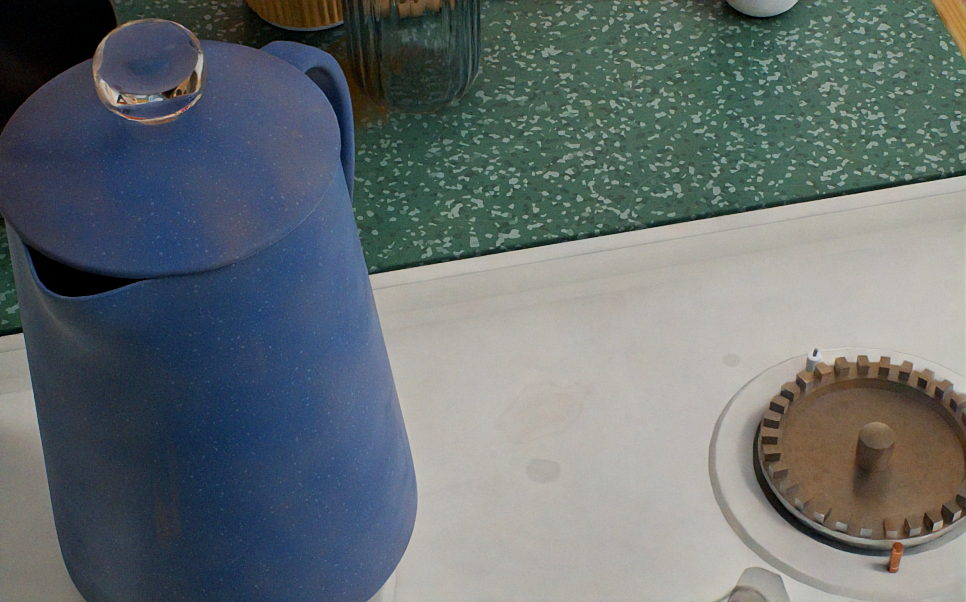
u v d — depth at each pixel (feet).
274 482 2.114
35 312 2.005
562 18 3.263
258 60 2.063
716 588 2.539
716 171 3.005
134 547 2.179
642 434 2.714
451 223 2.942
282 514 2.151
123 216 1.896
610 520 2.616
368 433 2.198
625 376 2.786
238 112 1.976
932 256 2.931
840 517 2.535
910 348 2.809
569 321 2.860
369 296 2.156
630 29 3.239
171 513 2.121
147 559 2.186
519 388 2.776
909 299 2.873
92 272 1.886
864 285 2.895
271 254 1.924
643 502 2.635
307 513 2.171
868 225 2.941
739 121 3.080
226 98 1.989
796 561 2.551
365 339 2.140
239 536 2.151
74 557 2.295
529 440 2.712
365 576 2.308
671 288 2.900
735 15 3.257
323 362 2.064
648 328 2.847
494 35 3.237
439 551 2.589
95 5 2.951
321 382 2.076
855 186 2.975
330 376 2.085
